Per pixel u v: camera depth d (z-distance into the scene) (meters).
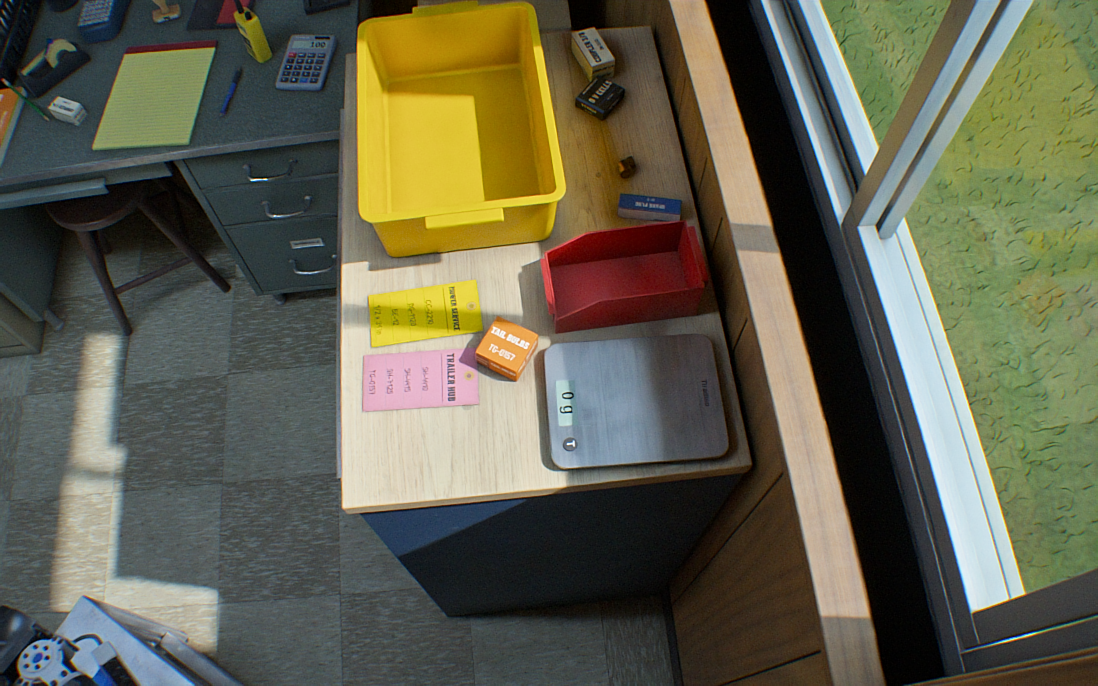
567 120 1.279
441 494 1.025
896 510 0.759
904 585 0.728
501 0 1.726
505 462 1.041
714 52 1.015
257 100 1.669
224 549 2.003
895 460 0.781
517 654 1.886
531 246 1.179
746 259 0.882
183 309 2.304
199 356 2.238
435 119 1.281
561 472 1.034
